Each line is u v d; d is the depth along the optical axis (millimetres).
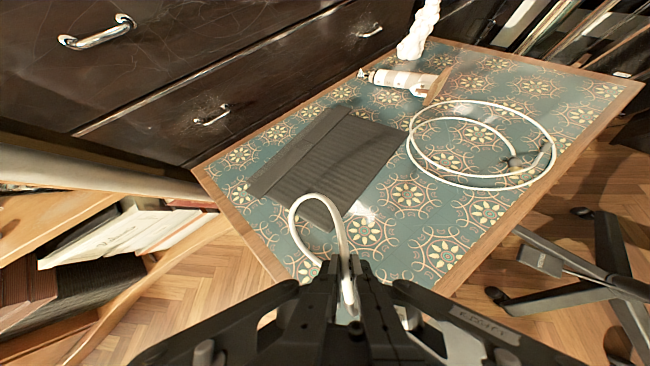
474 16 679
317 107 339
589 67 661
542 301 464
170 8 195
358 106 325
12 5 143
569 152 234
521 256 399
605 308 517
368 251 205
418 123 288
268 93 363
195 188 405
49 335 523
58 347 547
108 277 579
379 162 246
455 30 638
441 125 279
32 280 446
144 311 675
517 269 588
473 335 51
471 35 812
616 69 625
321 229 213
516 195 214
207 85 279
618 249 486
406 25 470
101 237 469
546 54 762
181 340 52
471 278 592
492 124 268
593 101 264
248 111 367
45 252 443
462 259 192
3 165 183
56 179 219
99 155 366
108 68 201
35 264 473
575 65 679
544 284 561
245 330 61
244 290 665
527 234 543
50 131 330
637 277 540
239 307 67
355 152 258
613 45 613
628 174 685
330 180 241
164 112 271
